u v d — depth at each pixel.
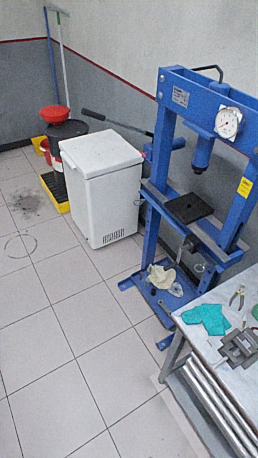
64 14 2.450
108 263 2.338
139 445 1.478
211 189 1.638
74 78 2.790
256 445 0.921
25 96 3.260
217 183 1.576
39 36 2.937
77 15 2.259
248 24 1.088
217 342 0.992
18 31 2.813
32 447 1.458
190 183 1.790
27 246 2.444
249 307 1.093
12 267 2.280
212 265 1.264
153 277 1.977
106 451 1.456
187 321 1.043
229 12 1.137
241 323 1.045
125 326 1.953
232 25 1.147
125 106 2.134
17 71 3.045
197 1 1.247
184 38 1.391
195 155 1.159
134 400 1.629
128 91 2.020
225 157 1.452
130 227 2.446
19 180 3.125
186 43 1.392
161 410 1.596
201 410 1.458
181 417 1.574
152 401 1.628
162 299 1.951
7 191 2.980
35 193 2.967
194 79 1.105
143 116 1.972
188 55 1.410
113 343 1.866
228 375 0.914
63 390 1.655
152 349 1.844
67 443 1.475
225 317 1.052
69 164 1.905
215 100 0.942
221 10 1.164
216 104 0.945
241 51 1.155
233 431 1.020
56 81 3.291
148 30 1.597
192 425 1.548
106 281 2.212
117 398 1.634
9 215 2.717
